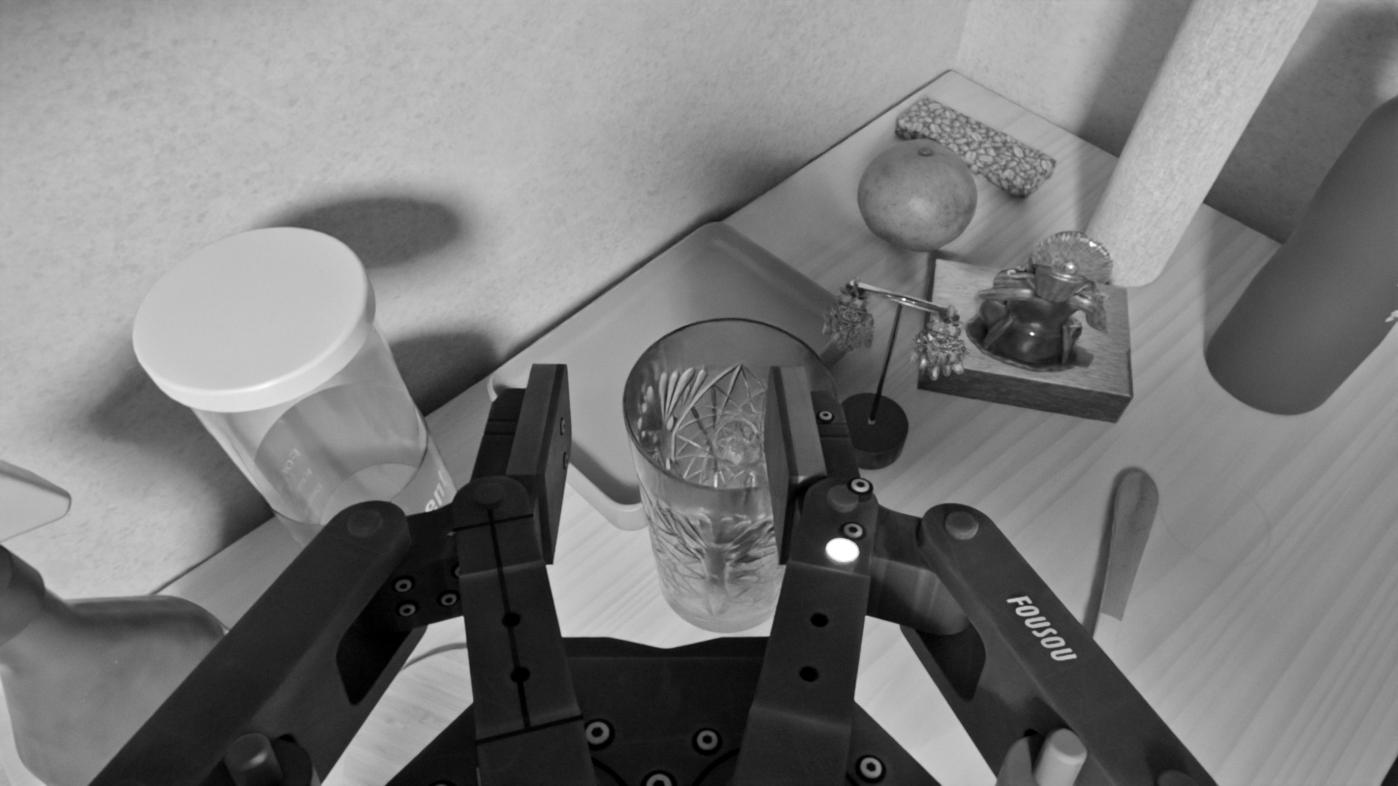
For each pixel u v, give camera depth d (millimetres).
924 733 434
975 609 131
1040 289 478
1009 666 125
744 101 608
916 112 699
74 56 318
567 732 103
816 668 114
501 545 137
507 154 487
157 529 473
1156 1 633
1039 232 640
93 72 325
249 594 478
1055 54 714
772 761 101
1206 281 610
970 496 512
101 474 429
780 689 111
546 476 154
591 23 474
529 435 161
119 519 452
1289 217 650
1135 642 460
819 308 578
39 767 340
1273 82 606
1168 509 506
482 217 502
